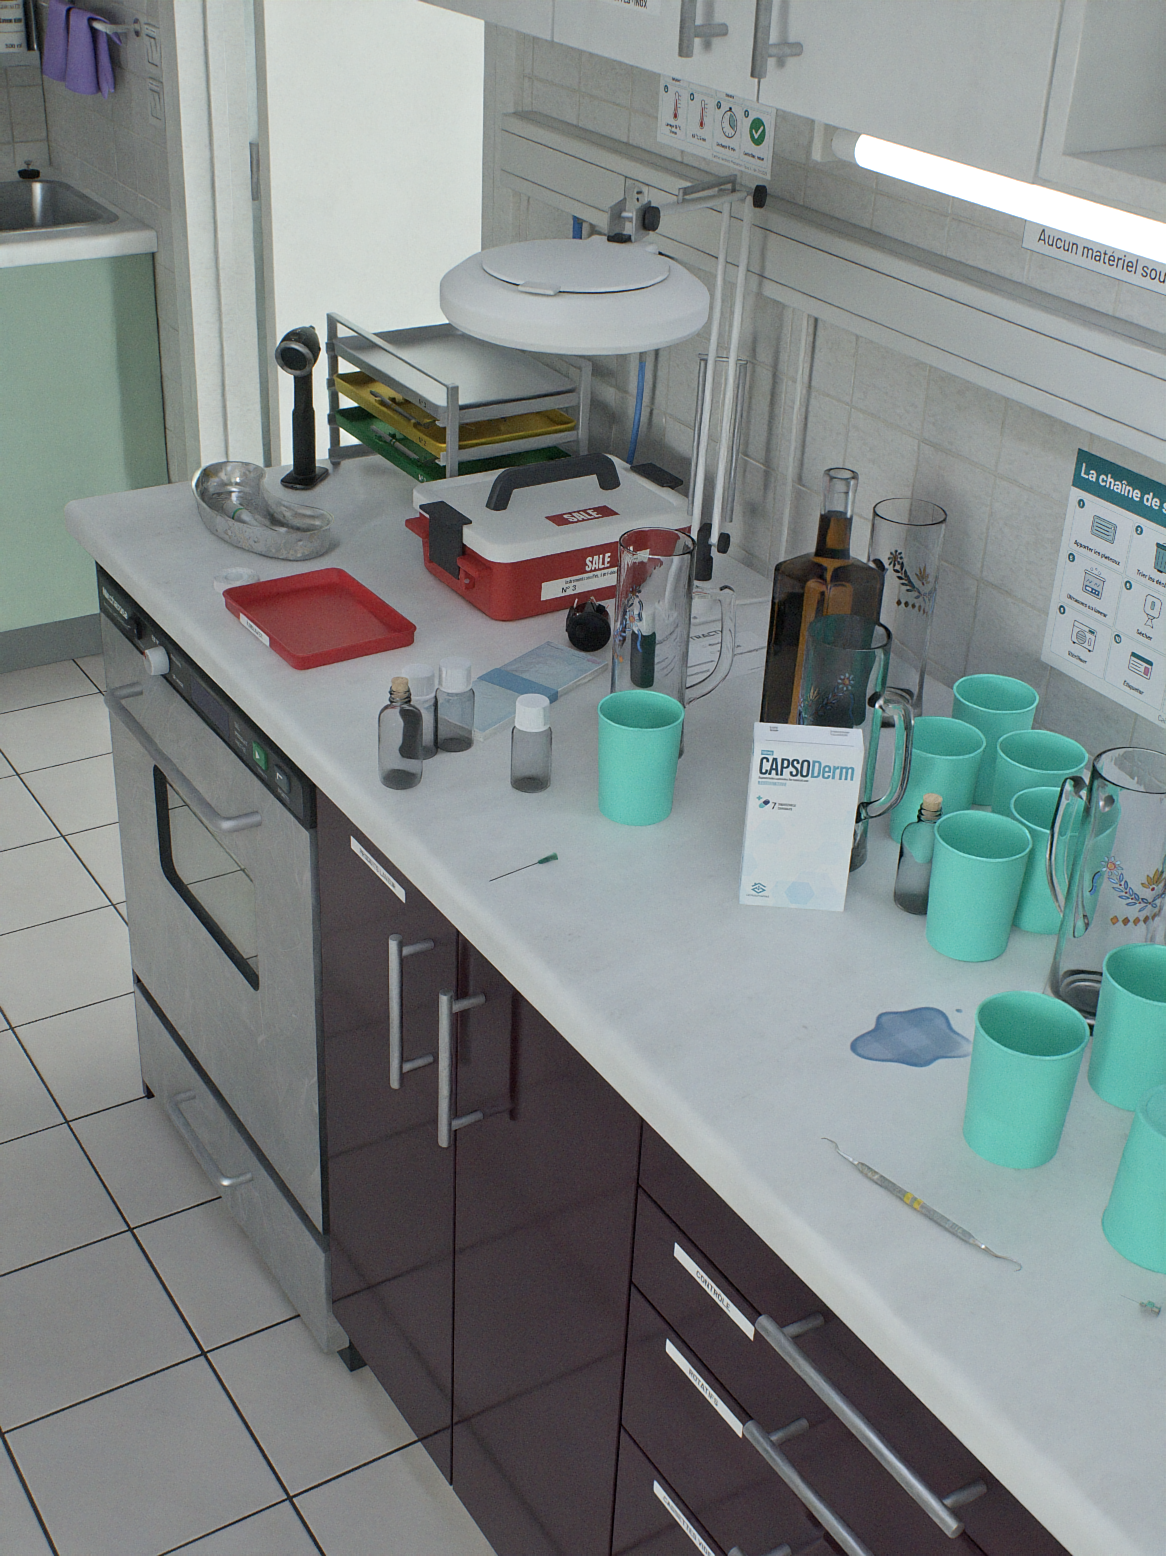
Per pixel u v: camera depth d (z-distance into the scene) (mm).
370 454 2413
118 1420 2210
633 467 2163
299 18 3266
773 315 2035
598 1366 1615
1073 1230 1243
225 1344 2319
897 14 1307
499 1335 1787
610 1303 1567
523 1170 1653
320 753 1762
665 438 2263
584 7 1621
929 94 1299
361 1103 1959
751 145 1997
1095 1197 1272
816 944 1519
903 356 1876
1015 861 1461
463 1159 1762
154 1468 2152
